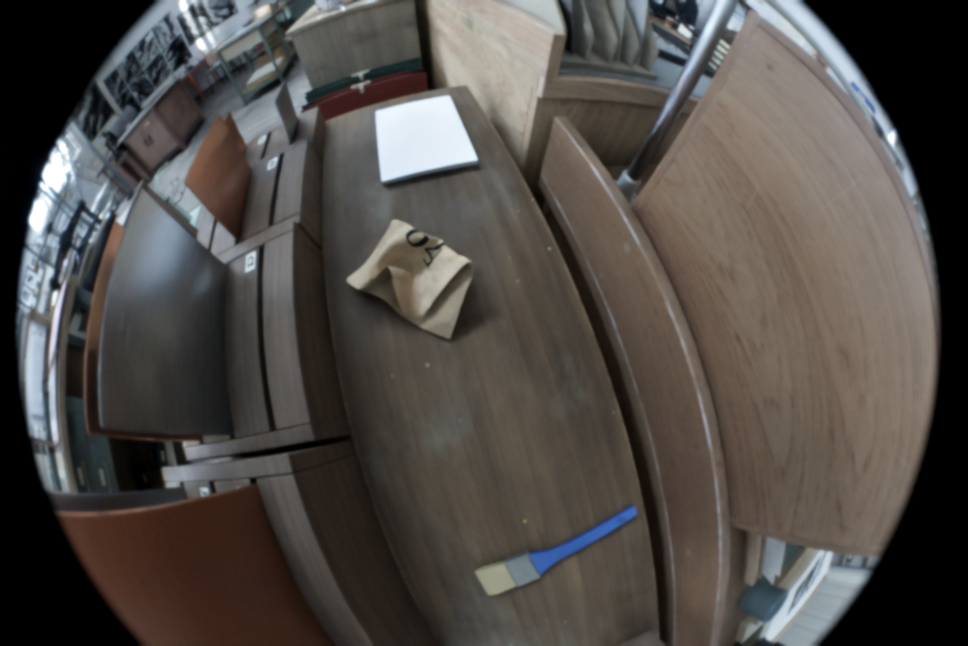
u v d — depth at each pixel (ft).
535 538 0.882
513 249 1.169
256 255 0.853
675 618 0.729
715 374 0.679
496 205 1.227
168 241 0.490
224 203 0.809
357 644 0.408
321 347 0.942
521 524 0.898
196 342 0.611
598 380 1.036
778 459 0.423
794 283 0.354
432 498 0.921
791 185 0.280
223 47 2.905
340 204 1.232
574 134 0.952
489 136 1.358
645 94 0.989
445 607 0.790
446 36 1.829
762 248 0.423
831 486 0.212
